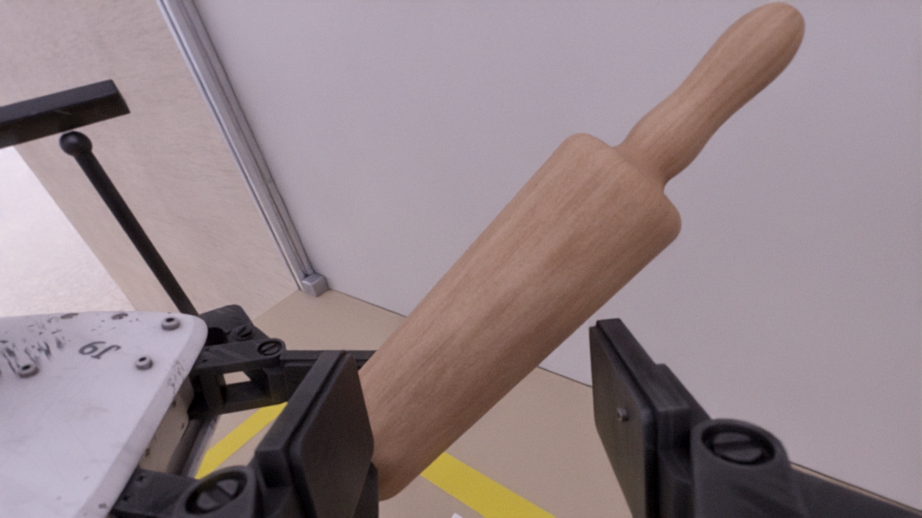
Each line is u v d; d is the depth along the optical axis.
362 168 0.514
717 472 0.061
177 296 0.577
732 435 0.068
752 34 0.106
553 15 0.295
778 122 0.252
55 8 0.927
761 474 0.060
